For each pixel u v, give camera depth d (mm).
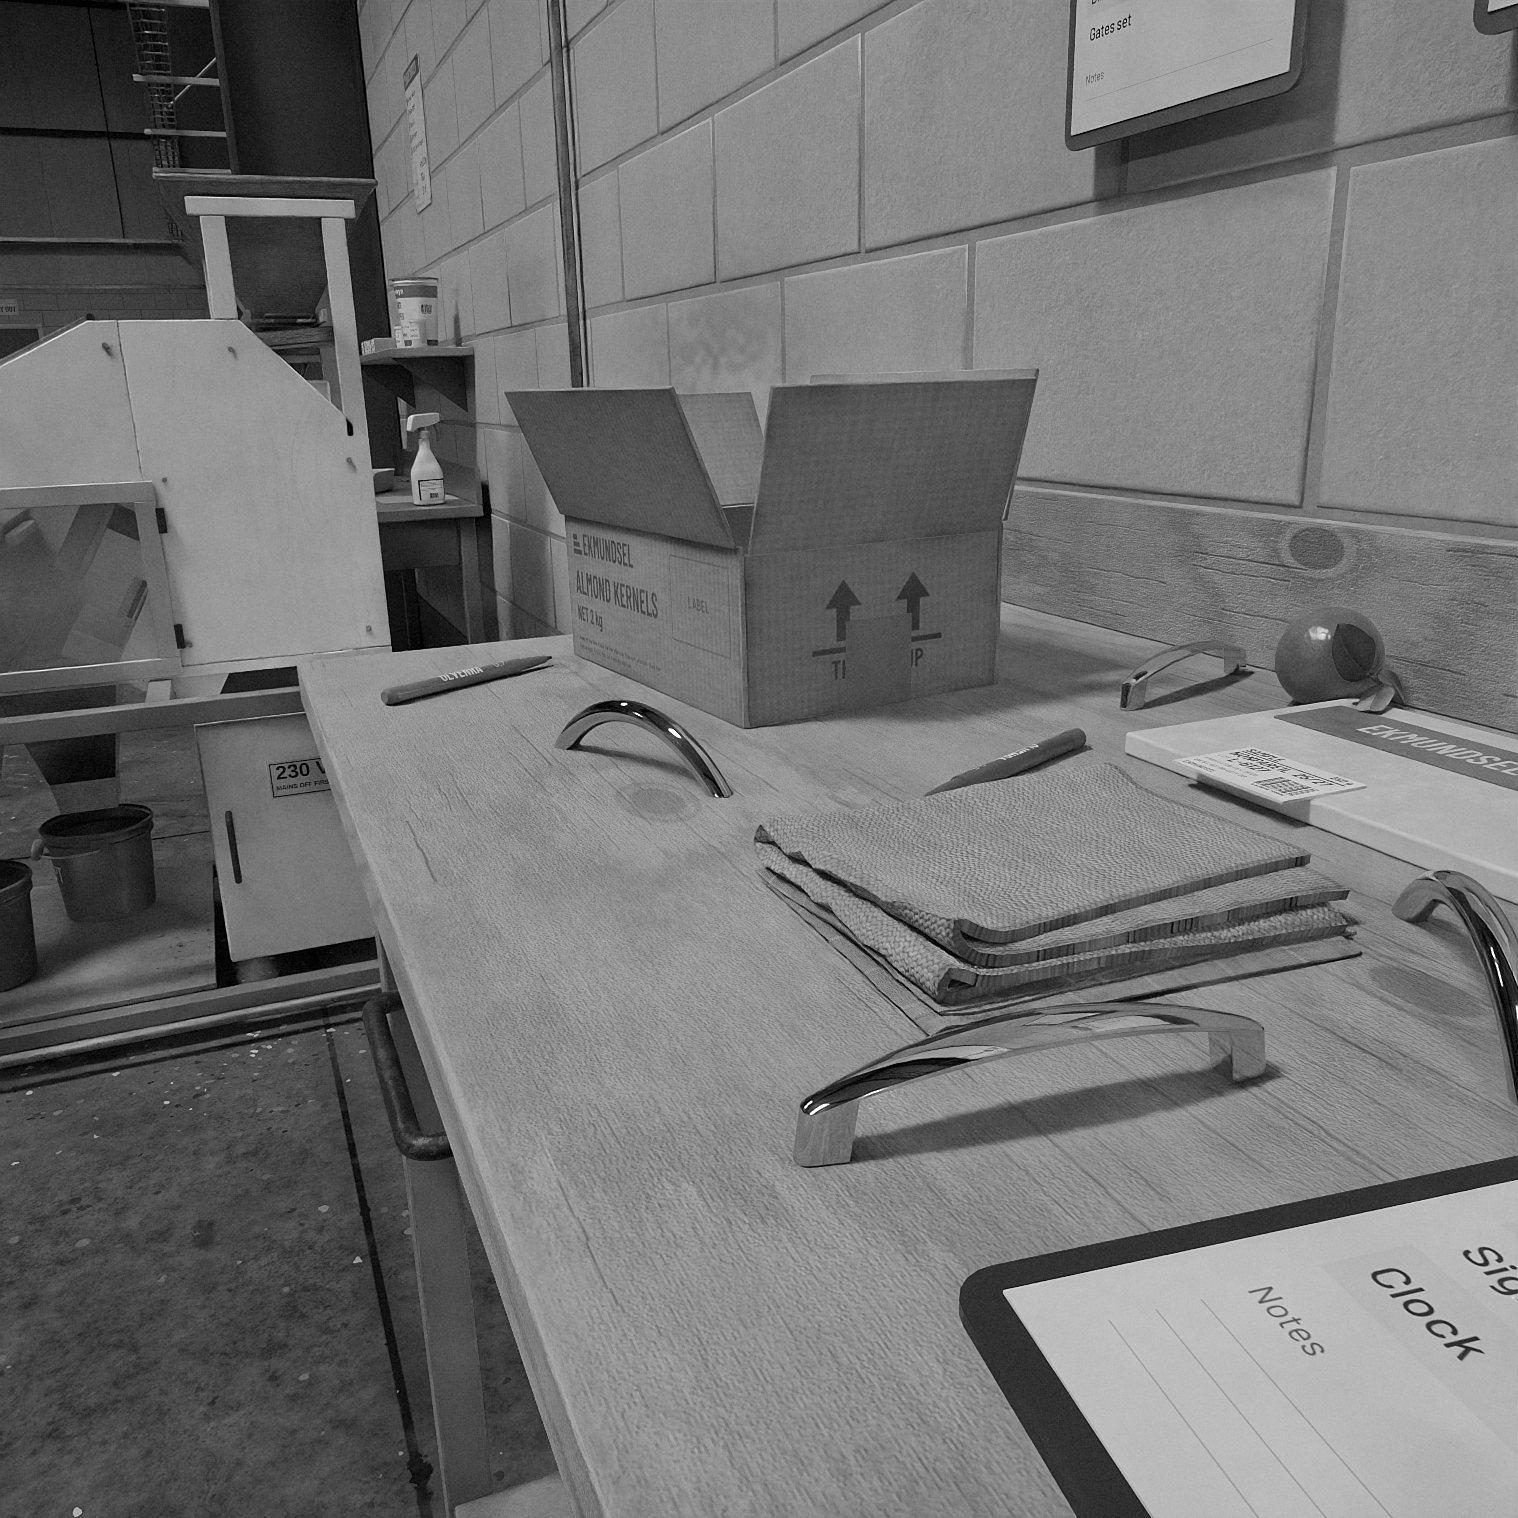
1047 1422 240
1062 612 1038
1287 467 822
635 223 1920
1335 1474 226
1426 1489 222
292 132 4244
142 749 4298
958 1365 259
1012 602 1102
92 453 2214
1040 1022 336
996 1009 397
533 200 2446
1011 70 1030
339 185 2261
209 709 2190
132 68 17043
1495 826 515
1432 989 408
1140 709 753
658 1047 386
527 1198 316
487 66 2639
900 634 773
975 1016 393
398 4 3455
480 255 2937
